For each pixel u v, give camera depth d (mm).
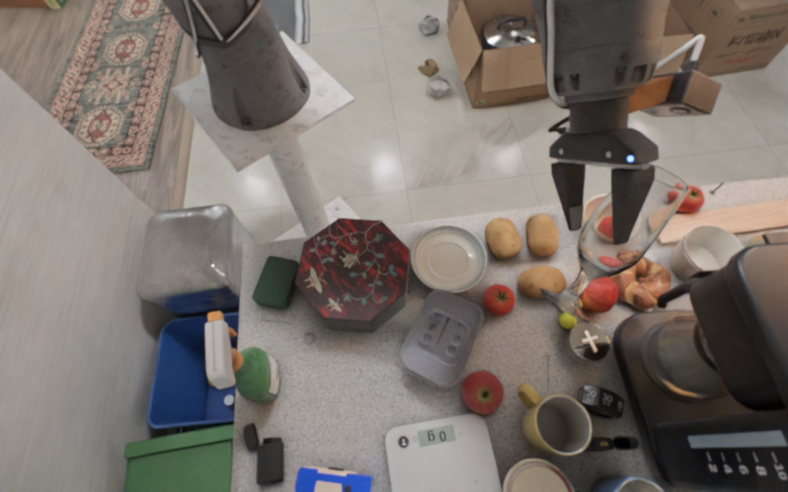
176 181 2069
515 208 1949
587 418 614
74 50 2533
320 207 1469
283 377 746
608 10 343
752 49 2165
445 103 2263
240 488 669
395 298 724
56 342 1003
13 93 971
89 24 2644
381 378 741
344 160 2105
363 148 2137
